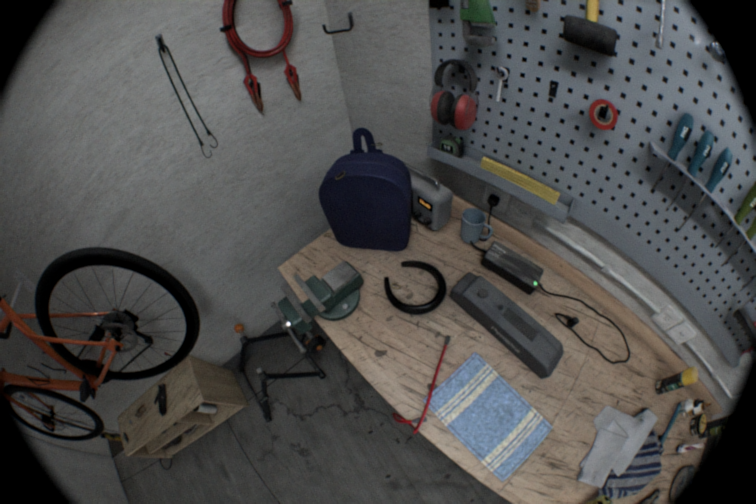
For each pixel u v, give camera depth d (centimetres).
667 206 20.8
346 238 74.0
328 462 92.7
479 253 68.9
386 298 64.1
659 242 25.2
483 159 55.3
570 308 50.7
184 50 38.8
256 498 72.4
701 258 14.3
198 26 36.4
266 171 86.8
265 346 146.0
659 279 27.1
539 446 30.5
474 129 55.2
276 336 133.7
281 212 103.4
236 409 110.0
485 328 52.9
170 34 31.9
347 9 53.2
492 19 27.7
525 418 36.1
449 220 79.6
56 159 21.2
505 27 29.3
